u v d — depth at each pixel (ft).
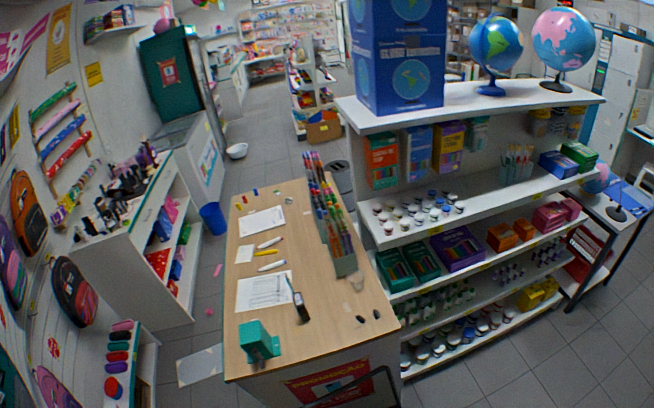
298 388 2.836
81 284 3.253
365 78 2.729
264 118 16.715
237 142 14.021
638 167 9.438
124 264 4.271
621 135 8.652
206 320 5.878
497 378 4.771
